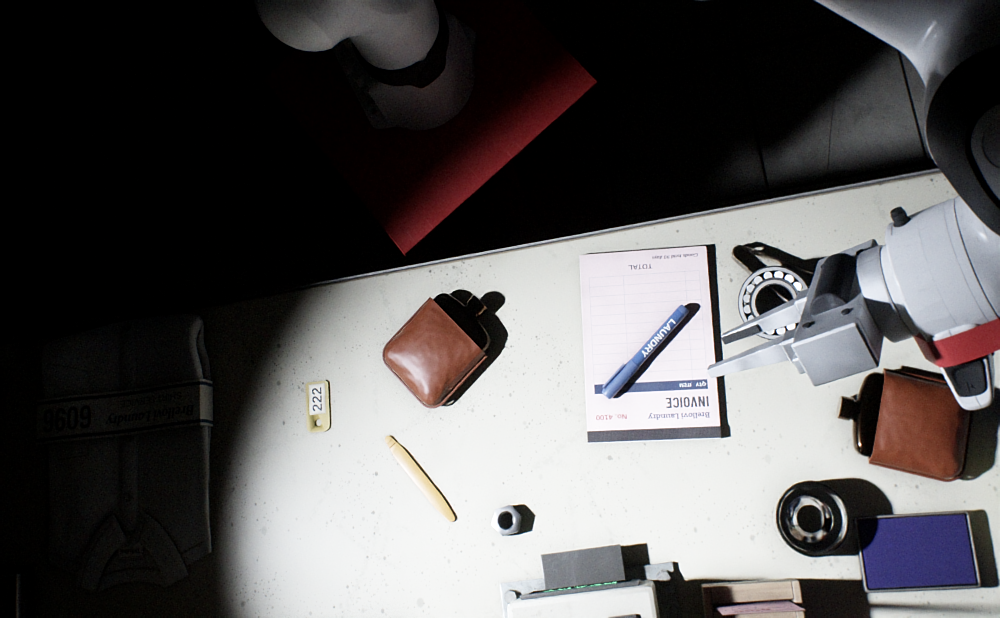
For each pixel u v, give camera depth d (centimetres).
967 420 98.4
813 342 62.2
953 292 59.1
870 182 108.2
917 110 199.0
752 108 206.2
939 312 60.0
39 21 248.8
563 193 208.6
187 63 236.9
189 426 115.3
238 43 235.3
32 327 228.7
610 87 213.6
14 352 124.5
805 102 204.1
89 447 117.3
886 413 99.1
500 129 123.8
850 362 61.7
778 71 206.8
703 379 105.8
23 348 124.4
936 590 97.2
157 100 236.1
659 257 109.9
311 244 218.9
